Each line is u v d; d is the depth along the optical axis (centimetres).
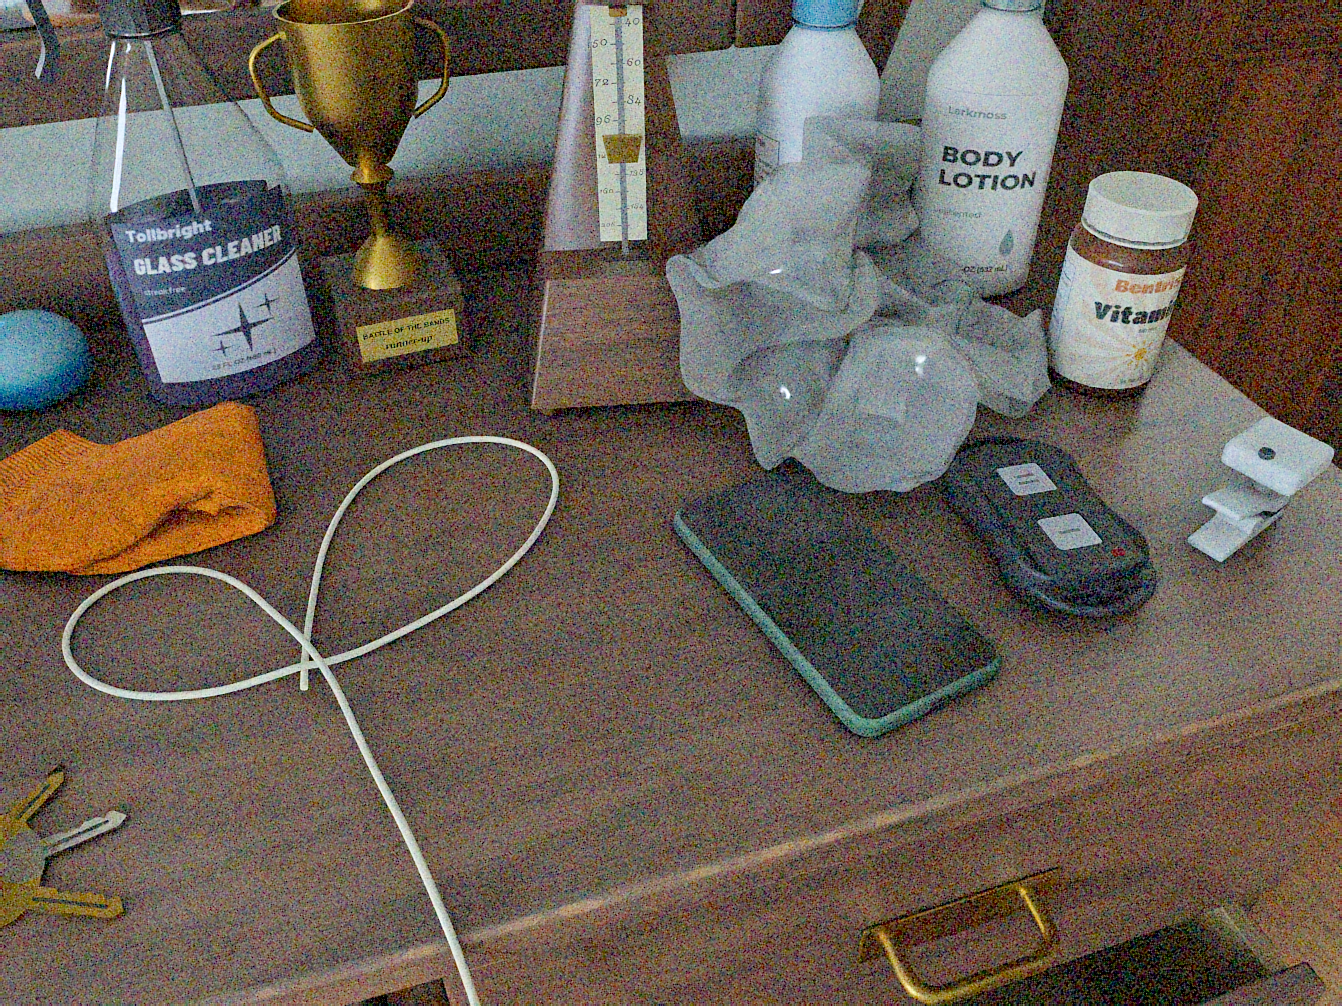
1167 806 48.2
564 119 52.6
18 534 48.5
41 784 39.1
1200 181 93.7
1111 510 48.8
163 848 37.3
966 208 64.1
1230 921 61.7
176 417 58.0
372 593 47.3
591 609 46.6
